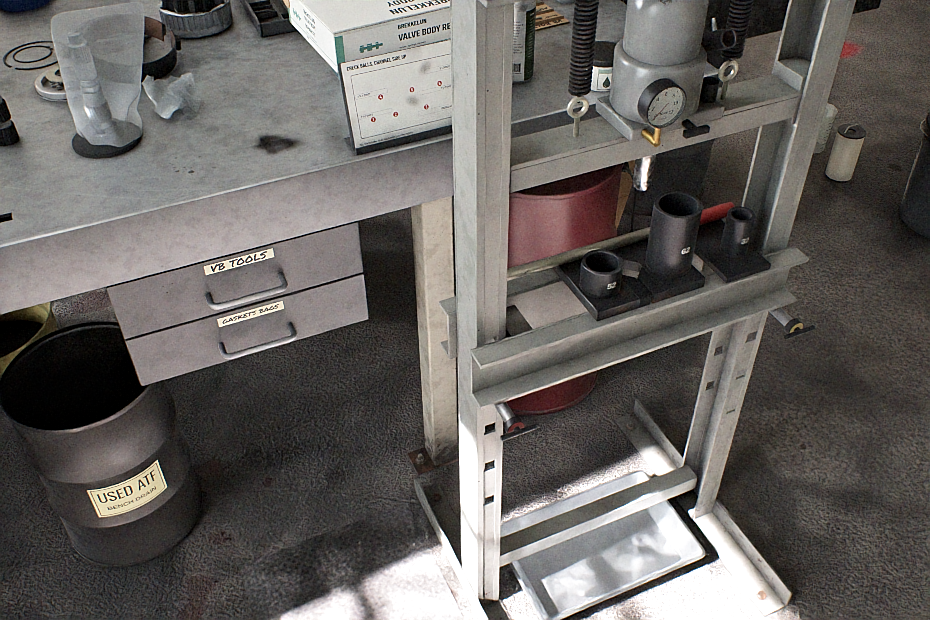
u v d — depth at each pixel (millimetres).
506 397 1452
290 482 2181
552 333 1428
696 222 1435
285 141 1602
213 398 2387
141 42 1888
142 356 1612
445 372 2011
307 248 1618
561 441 2269
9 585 1979
